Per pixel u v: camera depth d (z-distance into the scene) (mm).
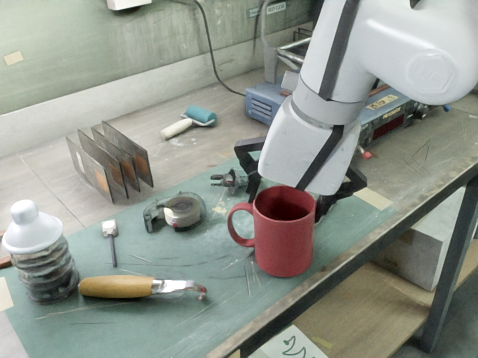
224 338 528
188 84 1135
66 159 888
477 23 381
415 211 717
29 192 797
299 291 583
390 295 1356
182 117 993
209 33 1121
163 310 566
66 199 775
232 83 1183
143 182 809
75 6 884
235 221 707
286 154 511
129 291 562
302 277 603
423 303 1326
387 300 1341
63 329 548
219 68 1180
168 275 616
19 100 887
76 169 824
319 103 449
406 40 370
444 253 1308
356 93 438
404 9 373
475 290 1562
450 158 836
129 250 661
